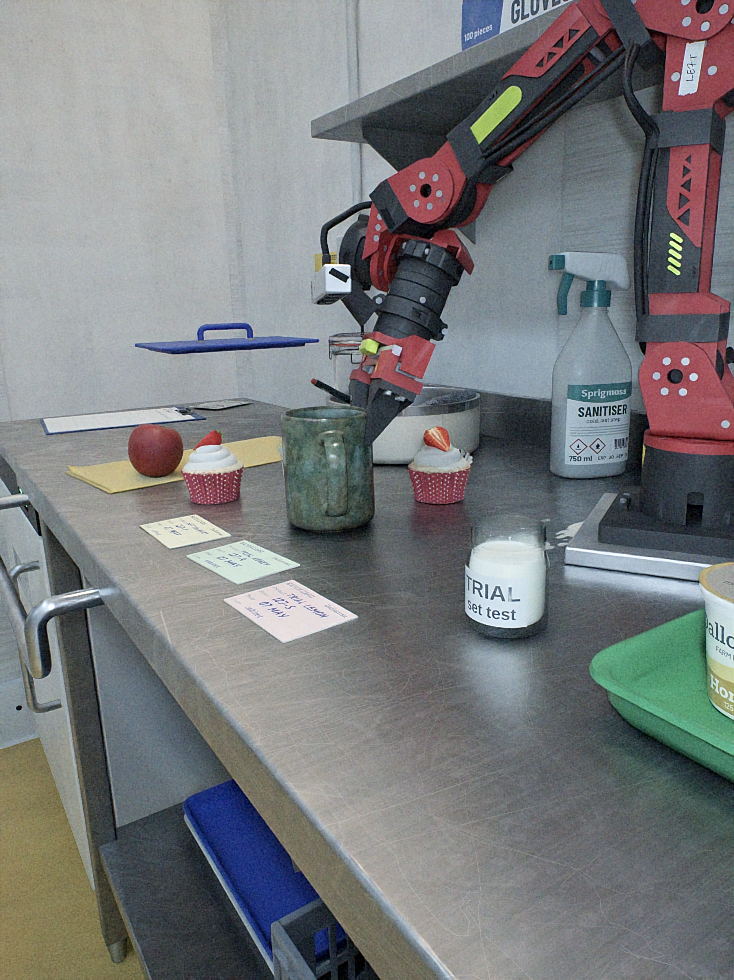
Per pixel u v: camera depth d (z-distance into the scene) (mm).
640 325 582
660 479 598
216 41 1876
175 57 1832
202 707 426
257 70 1754
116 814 1325
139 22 1773
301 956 795
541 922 257
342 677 427
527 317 1139
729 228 848
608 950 245
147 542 681
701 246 553
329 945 887
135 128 1813
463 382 1295
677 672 408
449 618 501
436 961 243
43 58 1678
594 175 992
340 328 1622
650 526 590
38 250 1748
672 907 262
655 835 296
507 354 1190
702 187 540
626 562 571
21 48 1651
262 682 424
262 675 432
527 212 1104
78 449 1306
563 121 1022
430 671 431
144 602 543
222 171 1949
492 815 310
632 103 527
